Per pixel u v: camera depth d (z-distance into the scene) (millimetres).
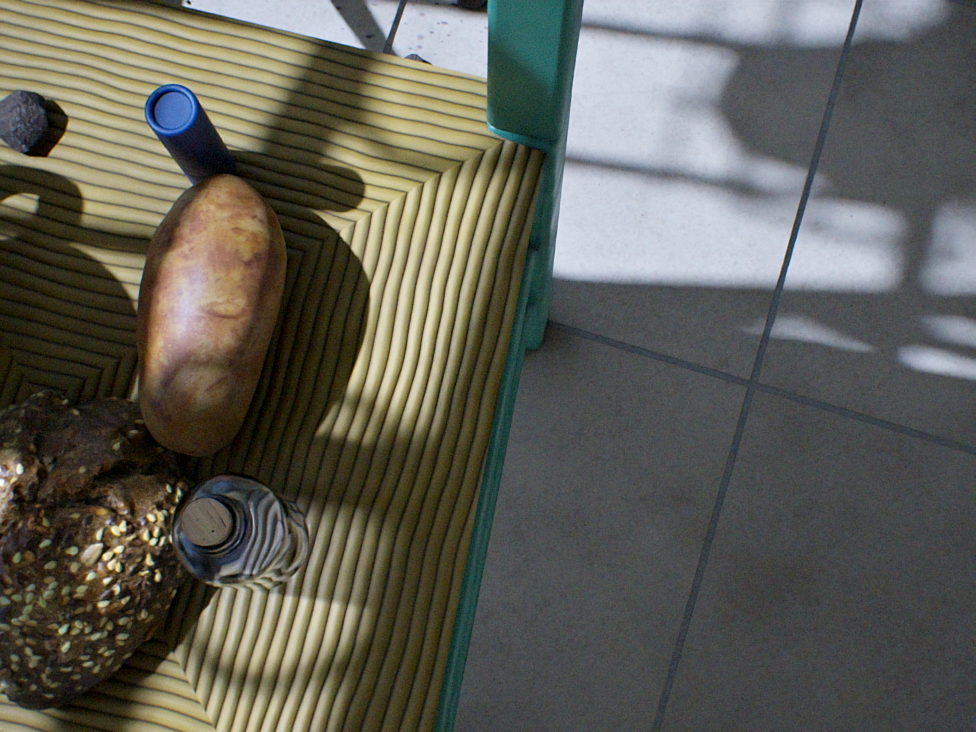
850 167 1044
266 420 559
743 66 1058
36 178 577
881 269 1030
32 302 570
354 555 550
